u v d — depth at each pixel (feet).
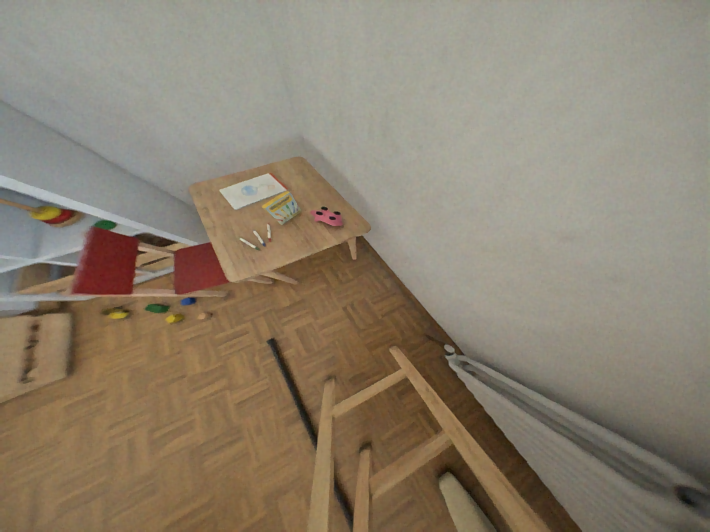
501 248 0.894
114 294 1.447
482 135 0.675
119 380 2.298
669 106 0.363
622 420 0.885
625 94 0.394
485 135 0.667
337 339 2.545
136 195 2.079
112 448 1.999
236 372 2.348
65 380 2.295
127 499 1.822
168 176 2.480
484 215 0.867
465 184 0.855
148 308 2.615
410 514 1.787
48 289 2.298
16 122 1.410
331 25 0.979
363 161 1.563
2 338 2.053
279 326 2.623
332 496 1.089
